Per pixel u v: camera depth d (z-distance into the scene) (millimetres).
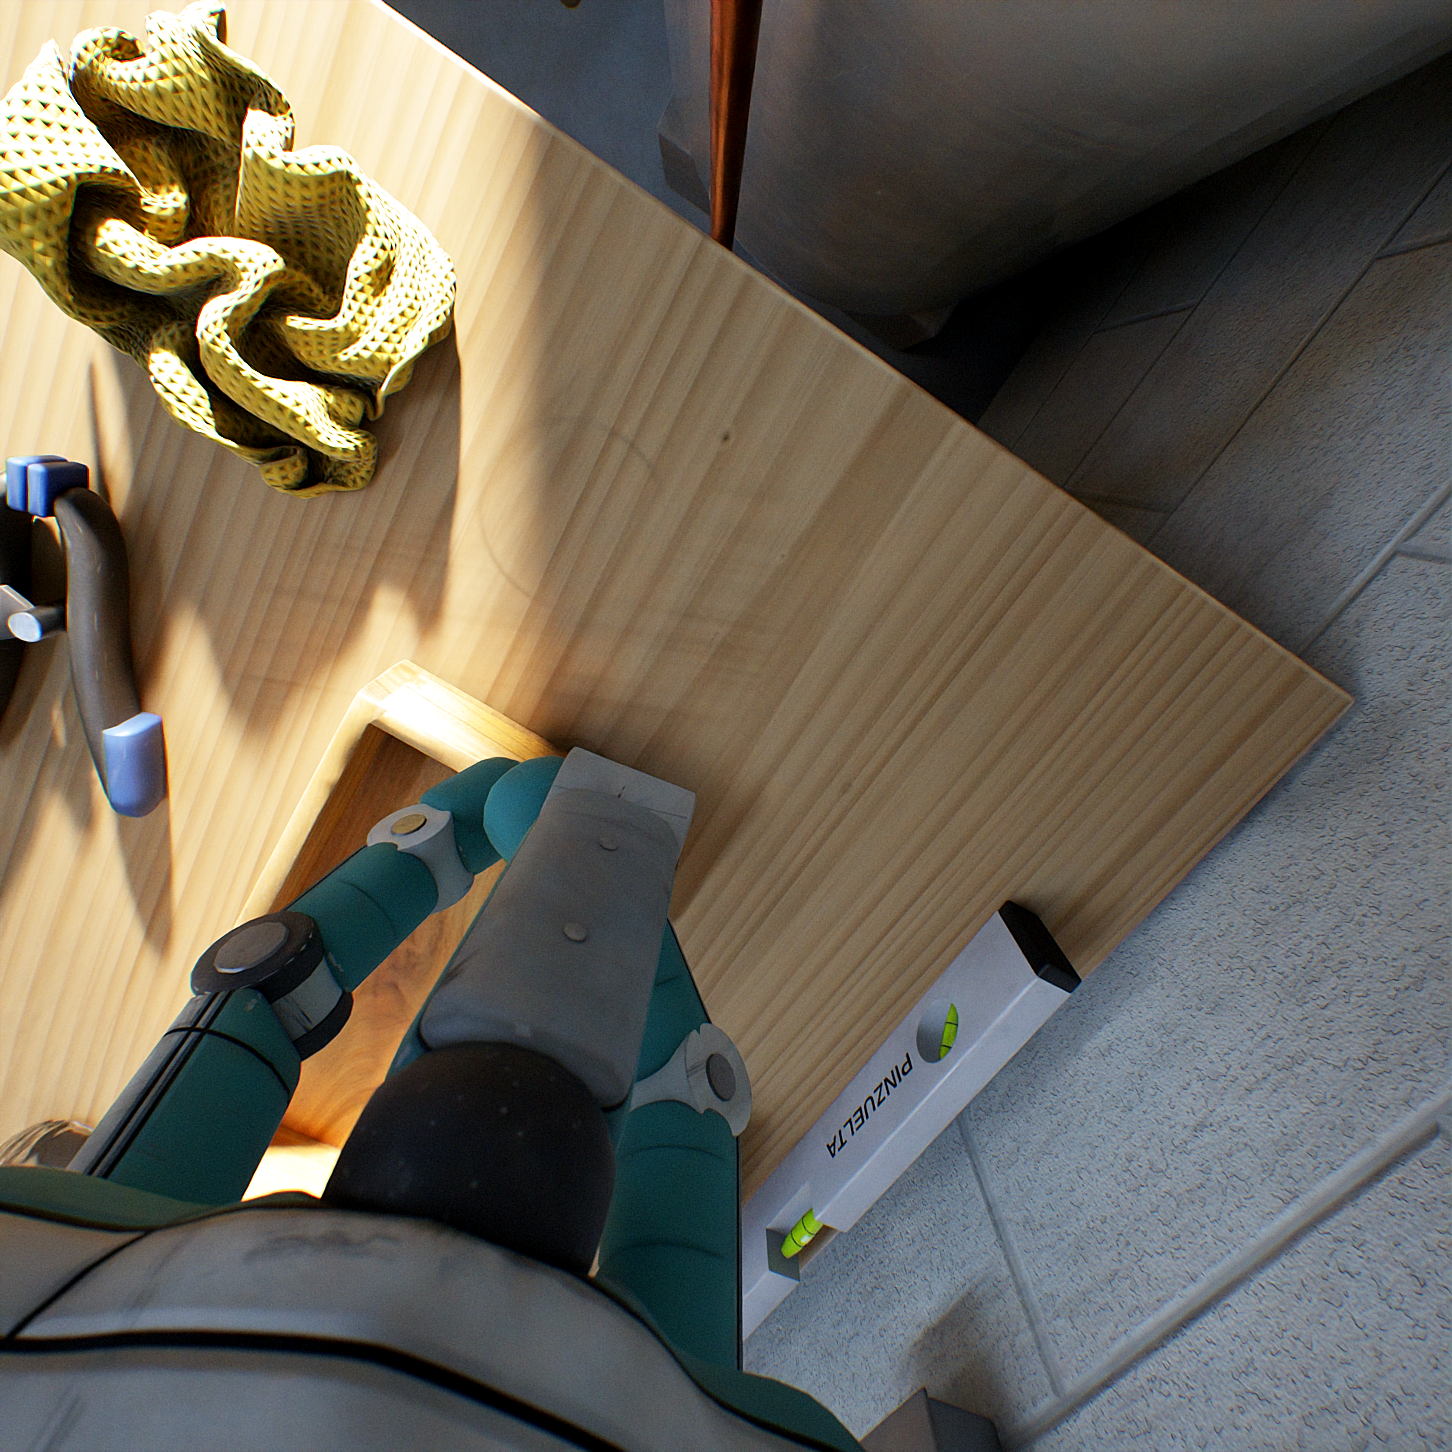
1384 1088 282
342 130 263
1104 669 343
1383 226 526
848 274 704
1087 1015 417
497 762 156
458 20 935
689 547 319
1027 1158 405
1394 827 324
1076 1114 392
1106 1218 351
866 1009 415
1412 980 291
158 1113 89
